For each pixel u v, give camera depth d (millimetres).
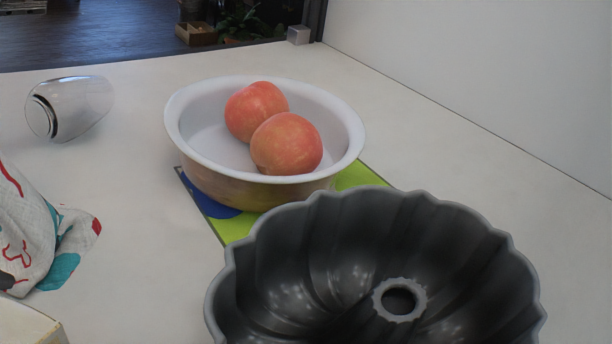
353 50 866
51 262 294
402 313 197
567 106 418
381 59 793
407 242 303
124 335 253
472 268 243
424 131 574
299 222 303
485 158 484
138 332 257
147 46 2973
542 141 454
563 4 433
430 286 269
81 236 356
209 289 219
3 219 296
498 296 200
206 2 3372
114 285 307
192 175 431
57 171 460
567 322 162
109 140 539
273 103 504
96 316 269
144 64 785
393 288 221
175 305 290
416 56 711
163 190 449
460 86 618
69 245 343
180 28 3143
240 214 414
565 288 208
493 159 478
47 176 448
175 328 265
